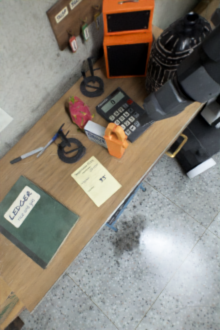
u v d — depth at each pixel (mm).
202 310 1123
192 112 637
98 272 1236
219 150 1205
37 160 647
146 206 1320
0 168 654
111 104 643
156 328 1122
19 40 459
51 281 538
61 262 549
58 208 572
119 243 1272
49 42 527
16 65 493
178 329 1110
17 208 585
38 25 473
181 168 1368
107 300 1187
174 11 991
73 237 565
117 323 1148
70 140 645
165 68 491
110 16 502
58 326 1176
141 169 601
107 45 563
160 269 1204
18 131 651
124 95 651
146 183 1364
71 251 555
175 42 447
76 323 1170
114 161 618
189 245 1225
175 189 1331
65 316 1186
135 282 1198
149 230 1275
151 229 1275
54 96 683
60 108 696
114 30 539
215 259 1188
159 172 1376
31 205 583
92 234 562
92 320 1166
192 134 1230
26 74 533
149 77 567
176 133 622
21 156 644
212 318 1108
